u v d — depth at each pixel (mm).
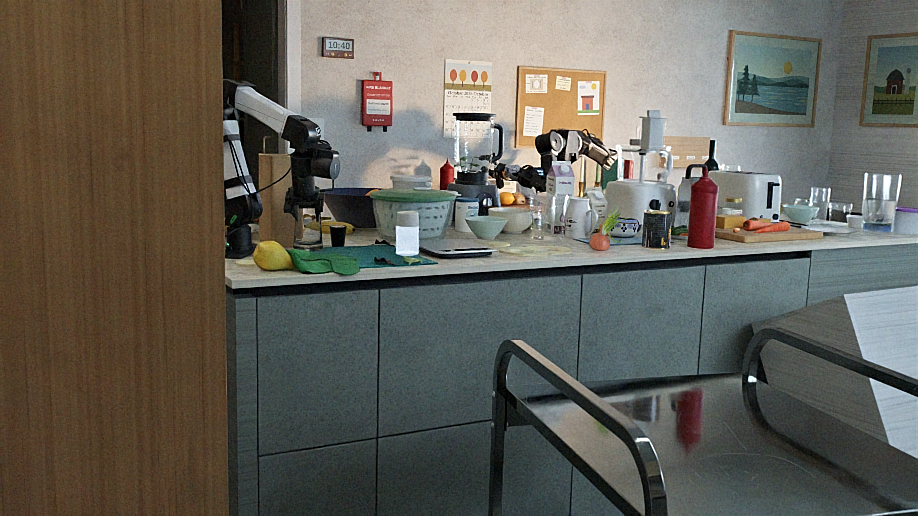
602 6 5301
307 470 2101
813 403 2524
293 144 2159
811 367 2523
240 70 7020
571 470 2488
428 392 2226
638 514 1324
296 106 4493
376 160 4764
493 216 2809
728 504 1358
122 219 547
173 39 549
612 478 1444
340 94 4611
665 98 5638
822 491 1416
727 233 2830
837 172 6391
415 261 2179
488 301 2269
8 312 516
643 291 2511
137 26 535
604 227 2507
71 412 546
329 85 4575
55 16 508
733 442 1623
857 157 6238
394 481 2220
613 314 2472
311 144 2163
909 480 1471
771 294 2761
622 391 1909
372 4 4618
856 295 2439
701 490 1407
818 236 2918
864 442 1642
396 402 2187
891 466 1529
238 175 2226
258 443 2033
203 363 591
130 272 554
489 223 2631
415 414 2218
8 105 501
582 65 5299
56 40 510
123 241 549
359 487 2175
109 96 532
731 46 5801
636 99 5529
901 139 5932
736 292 2687
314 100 4550
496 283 2273
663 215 2569
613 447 1581
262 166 2447
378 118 4692
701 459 1536
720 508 1343
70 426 547
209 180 575
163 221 562
